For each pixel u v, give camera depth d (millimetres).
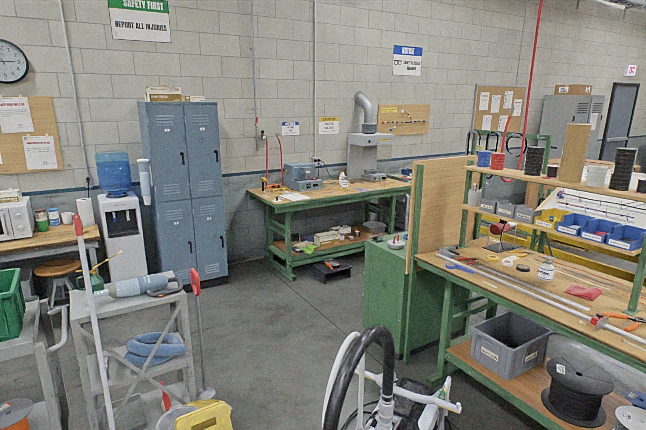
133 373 2096
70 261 3421
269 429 2329
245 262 4692
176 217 3700
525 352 2358
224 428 1680
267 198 4081
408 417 1978
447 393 2015
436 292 2961
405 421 1912
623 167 1841
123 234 3581
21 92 3294
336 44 4665
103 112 3626
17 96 3274
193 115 3560
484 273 2300
